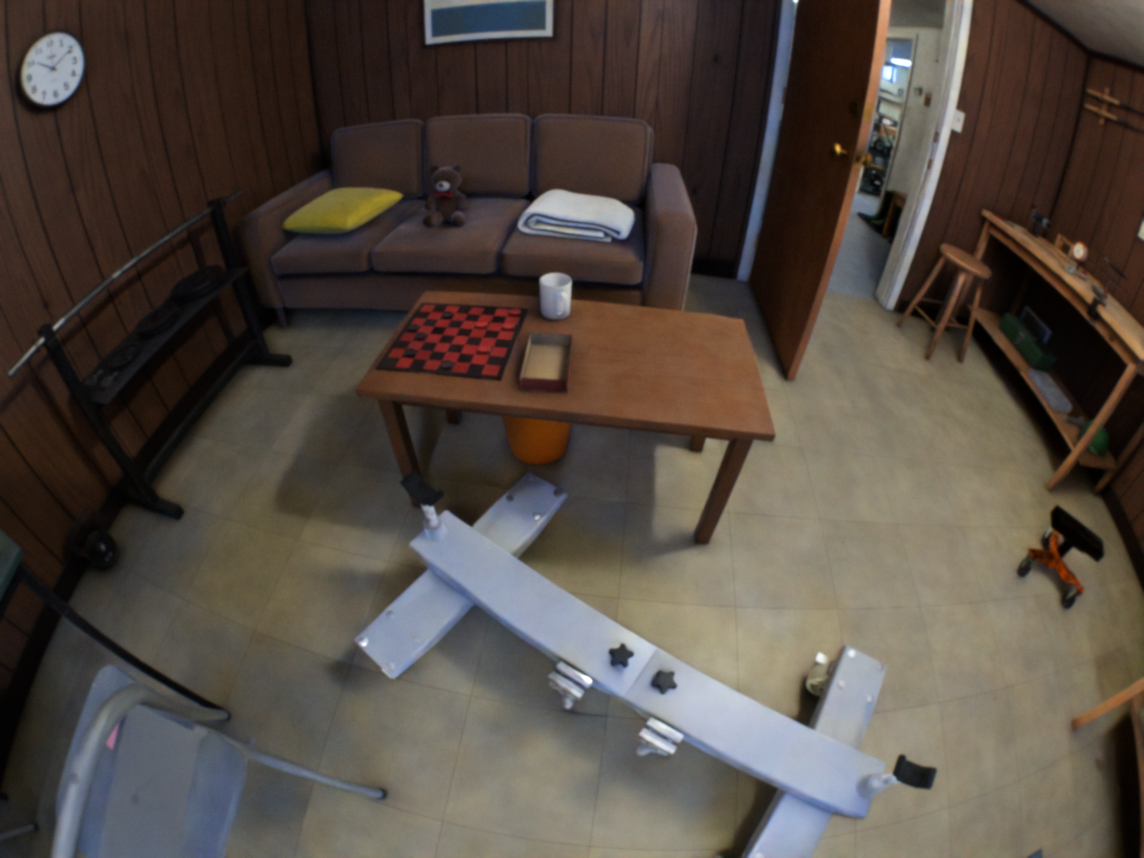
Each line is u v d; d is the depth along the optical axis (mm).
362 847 658
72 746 344
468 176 1944
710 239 2306
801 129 1557
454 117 1820
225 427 1534
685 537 1272
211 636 962
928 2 1689
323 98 1937
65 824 113
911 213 1964
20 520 746
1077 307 1168
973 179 1677
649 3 1520
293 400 1650
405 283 1751
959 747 738
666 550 1242
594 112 1937
